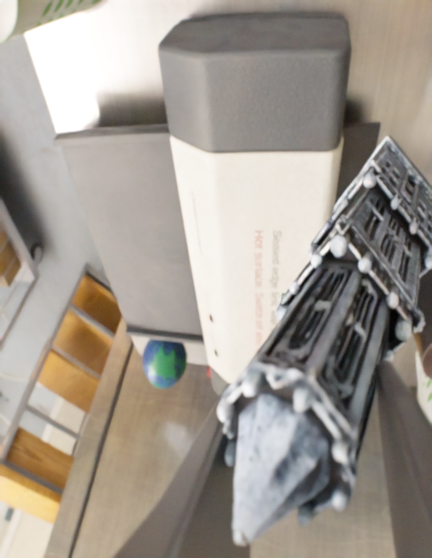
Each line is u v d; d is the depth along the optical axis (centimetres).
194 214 26.9
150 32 24.8
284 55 17.5
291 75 18.1
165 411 63.8
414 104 24.6
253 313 31.7
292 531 50.2
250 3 22.5
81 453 60.0
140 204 31.7
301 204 23.7
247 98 19.2
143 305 41.7
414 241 10.3
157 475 56.9
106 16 24.4
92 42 25.9
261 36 18.8
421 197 13.3
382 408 5.8
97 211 33.2
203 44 18.8
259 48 17.7
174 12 23.7
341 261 7.7
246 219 25.0
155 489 55.6
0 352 283.4
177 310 41.1
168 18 24.0
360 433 5.5
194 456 5.4
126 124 30.3
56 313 221.5
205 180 23.6
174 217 32.1
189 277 37.0
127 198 31.5
